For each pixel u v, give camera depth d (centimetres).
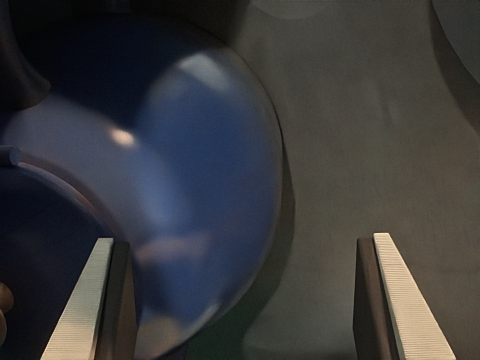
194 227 31.2
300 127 38.3
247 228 33.5
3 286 30.5
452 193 37.2
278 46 37.2
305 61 37.1
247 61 37.9
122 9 35.6
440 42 34.9
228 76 34.4
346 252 39.9
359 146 37.8
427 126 36.4
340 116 37.5
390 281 11.5
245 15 37.2
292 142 38.7
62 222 29.6
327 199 39.2
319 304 41.4
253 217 33.7
